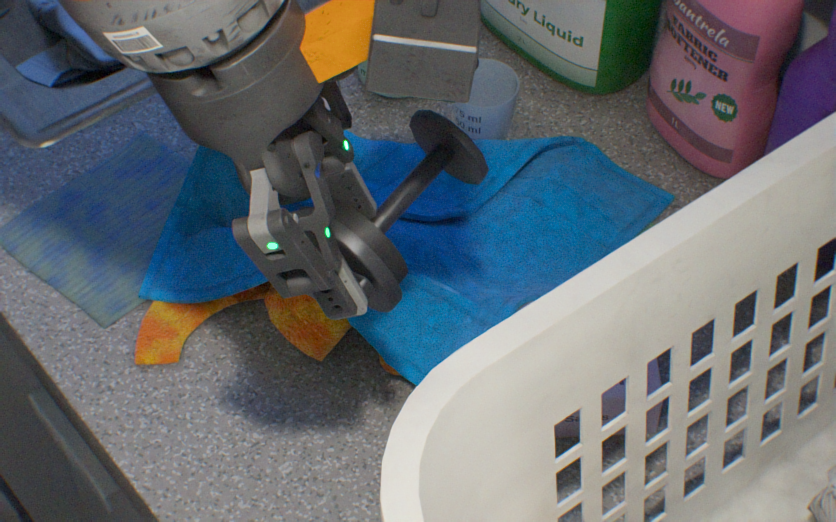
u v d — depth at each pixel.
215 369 1.123
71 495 1.569
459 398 0.789
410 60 0.682
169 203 1.218
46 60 1.545
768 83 1.169
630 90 1.298
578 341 0.834
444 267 1.137
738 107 1.175
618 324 0.849
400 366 1.095
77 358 1.128
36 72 1.534
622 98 1.293
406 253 1.118
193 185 1.183
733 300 0.913
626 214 1.200
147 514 1.069
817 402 1.059
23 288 1.167
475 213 1.207
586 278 0.830
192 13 0.650
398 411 1.101
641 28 1.250
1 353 1.498
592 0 1.214
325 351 1.114
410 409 0.779
